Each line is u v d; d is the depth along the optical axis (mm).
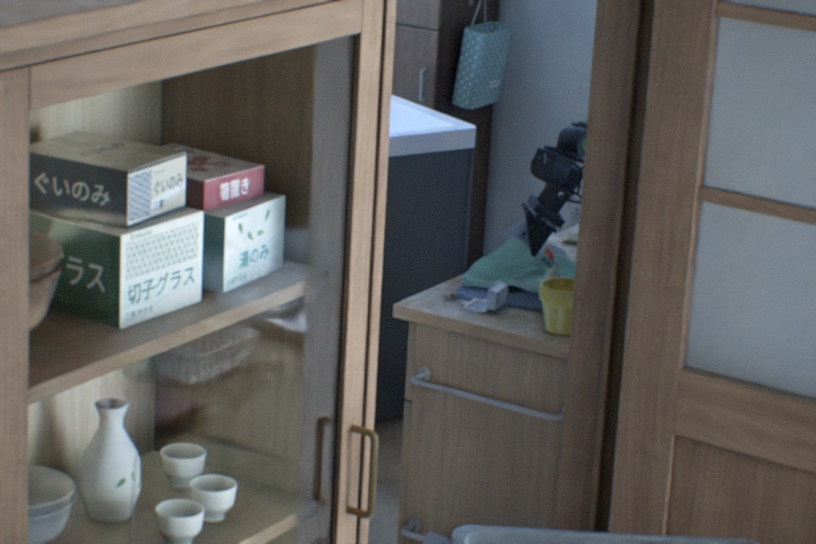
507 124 7652
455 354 4481
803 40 3732
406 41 7316
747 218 3866
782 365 3890
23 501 2108
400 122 6537
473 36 7284
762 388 3918
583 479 4216
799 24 3718
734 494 3997
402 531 4584
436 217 6312
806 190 3789
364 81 2482
